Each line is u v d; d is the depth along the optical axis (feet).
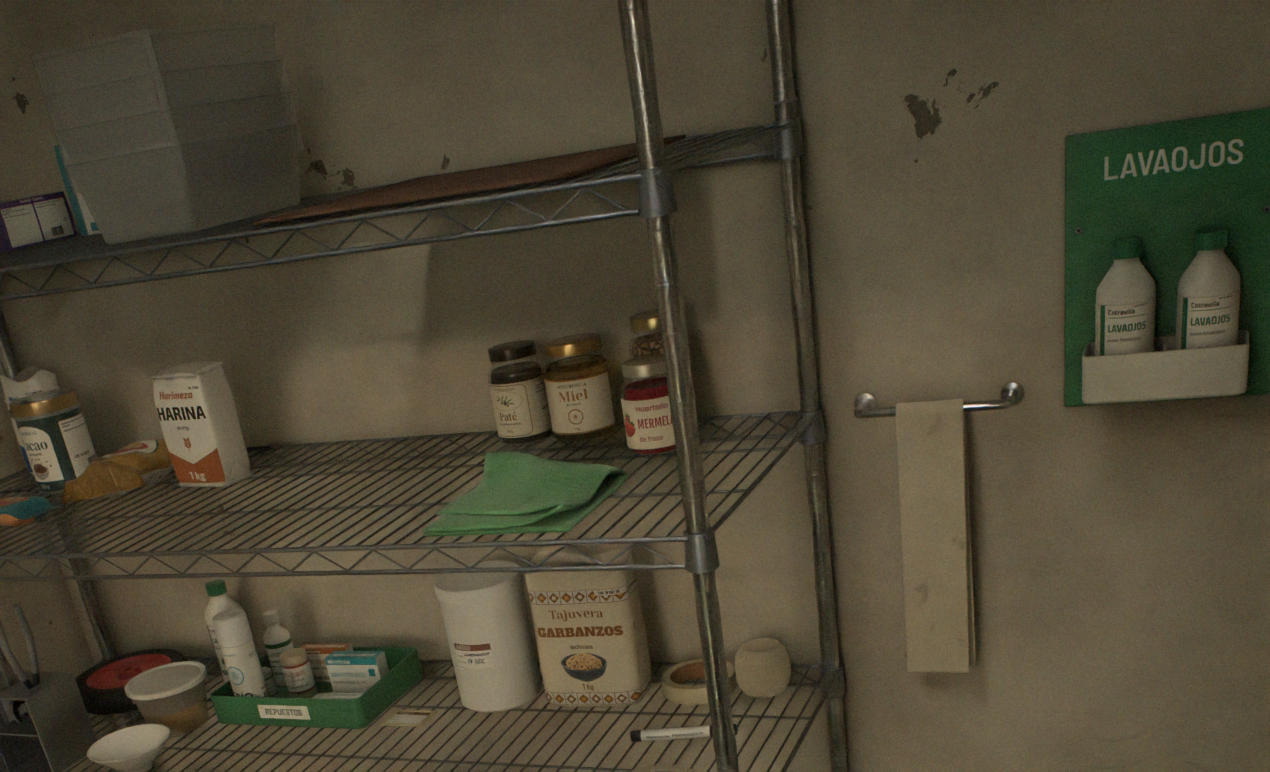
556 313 5.984
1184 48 4.649
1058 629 5.791
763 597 6.256
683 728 5.787
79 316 6.995
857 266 5.402
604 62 5.403
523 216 5.832
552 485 5.028
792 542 6.071
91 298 6.911
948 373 5.463
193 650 7.815
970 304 5.307
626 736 6.928
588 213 5.717
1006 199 5.082
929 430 5.410
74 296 6.946
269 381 6.735
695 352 5.826
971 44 4.887
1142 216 4.923
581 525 6.444
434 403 6.436
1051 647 5.841
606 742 6.994
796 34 5.090
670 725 6.792
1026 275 5.180
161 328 6.833
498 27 5.496
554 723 7.065
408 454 6.234
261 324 6.596
